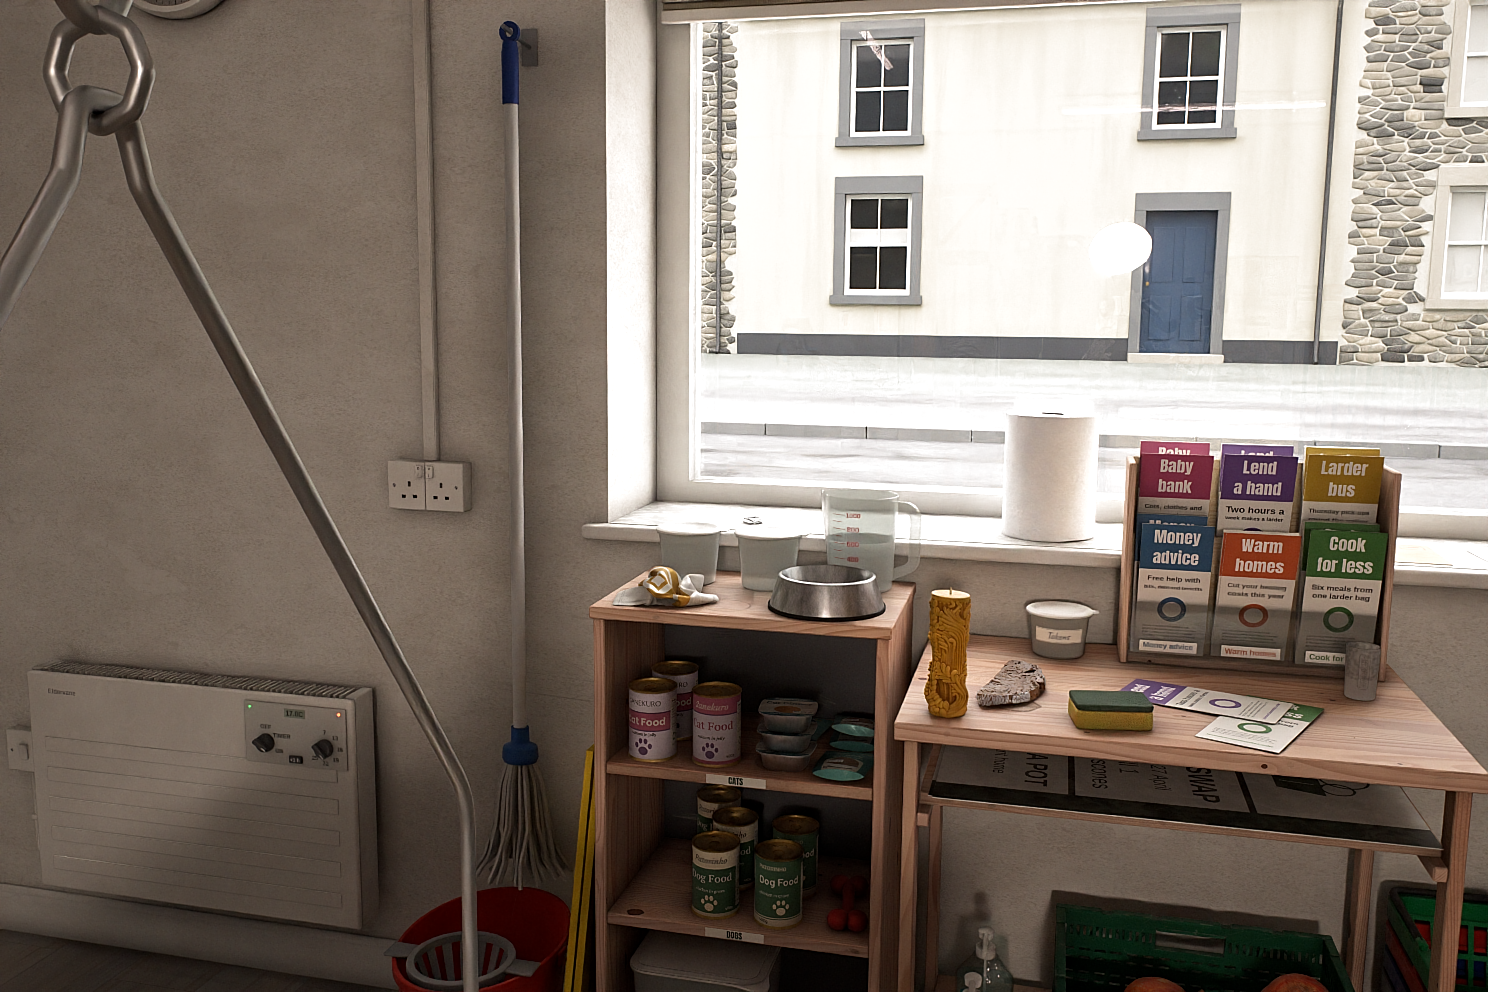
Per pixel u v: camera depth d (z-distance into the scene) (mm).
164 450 2405
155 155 2326
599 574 2219
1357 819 1561
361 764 2301
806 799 2143
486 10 2134
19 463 2492
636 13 2230
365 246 2246
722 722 1877
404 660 425
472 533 2269
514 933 2273
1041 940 2109
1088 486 2058
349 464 2312
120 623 2483
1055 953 1902
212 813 2367
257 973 2476
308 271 2280
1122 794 1635
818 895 1999
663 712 1899
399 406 2271
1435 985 1509
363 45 2197
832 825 2137
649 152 2332
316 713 2278
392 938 2424
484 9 2134
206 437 2379
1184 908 2044
